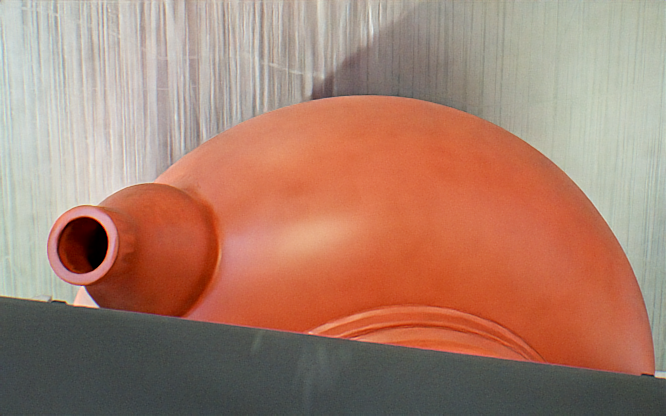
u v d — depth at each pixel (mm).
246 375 88
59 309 94
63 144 215
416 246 174
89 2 210
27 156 214
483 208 179
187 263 169
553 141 233
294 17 217
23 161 215
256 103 220
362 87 223
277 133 185
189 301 171
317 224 173
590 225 189
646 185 239
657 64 233
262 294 171
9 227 217
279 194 176
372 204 175
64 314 93
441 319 172
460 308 175
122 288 165
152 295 167
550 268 181
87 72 213
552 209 185
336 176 177
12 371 85
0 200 215
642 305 195
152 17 213
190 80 217
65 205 218
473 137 188
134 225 164
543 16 226
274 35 217
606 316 185
